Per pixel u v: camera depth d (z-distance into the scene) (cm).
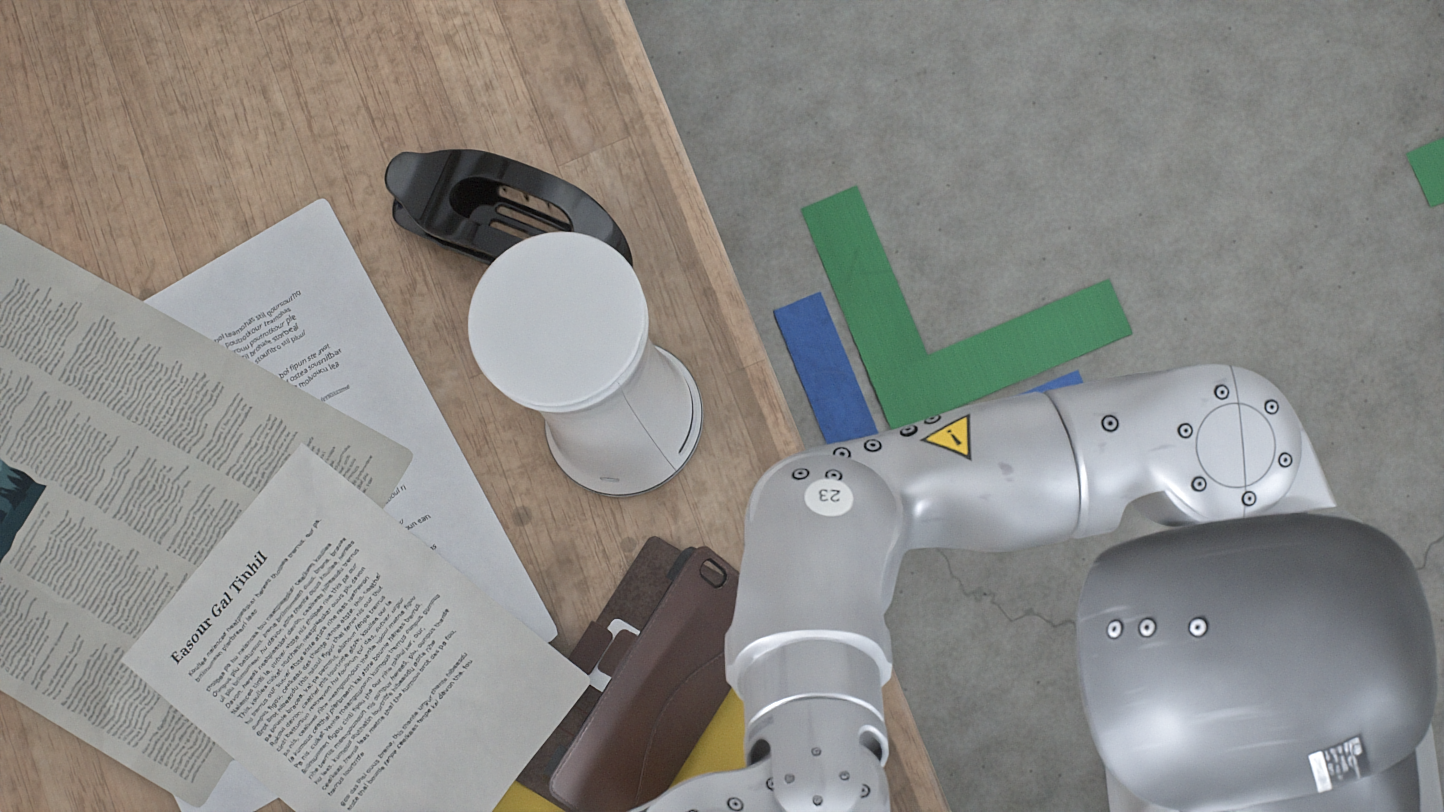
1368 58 283.9
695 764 183.7
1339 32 284.9
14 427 195.0
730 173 289.8
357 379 192.7
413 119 196.5
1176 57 286.5
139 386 194.5
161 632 190.3
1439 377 275.7
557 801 183.8
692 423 188.1
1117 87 286.6
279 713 187.9
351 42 198.4
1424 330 277.0
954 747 273.7
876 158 288.1
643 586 186.3
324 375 193.0
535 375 172.9
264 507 191.3
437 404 191.6
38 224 198.4
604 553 187.8
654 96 194.6
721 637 181.9
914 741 182.4
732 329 190.2
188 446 193.1
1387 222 279.9
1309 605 138.4
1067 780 271.6
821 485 156.5
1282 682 137.9
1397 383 276.1
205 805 187.2
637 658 178.5
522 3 197.4
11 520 193.5
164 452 193.2
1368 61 283.8
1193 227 282.3
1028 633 275.3
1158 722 139.5
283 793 186.6
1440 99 282.0
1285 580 138.9
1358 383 276.6
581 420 177.6
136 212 197.6
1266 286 280.0
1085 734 272.4
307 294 194.5
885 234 286.2
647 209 192.9
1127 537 276.1
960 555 277.8
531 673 186.2
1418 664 139.9
